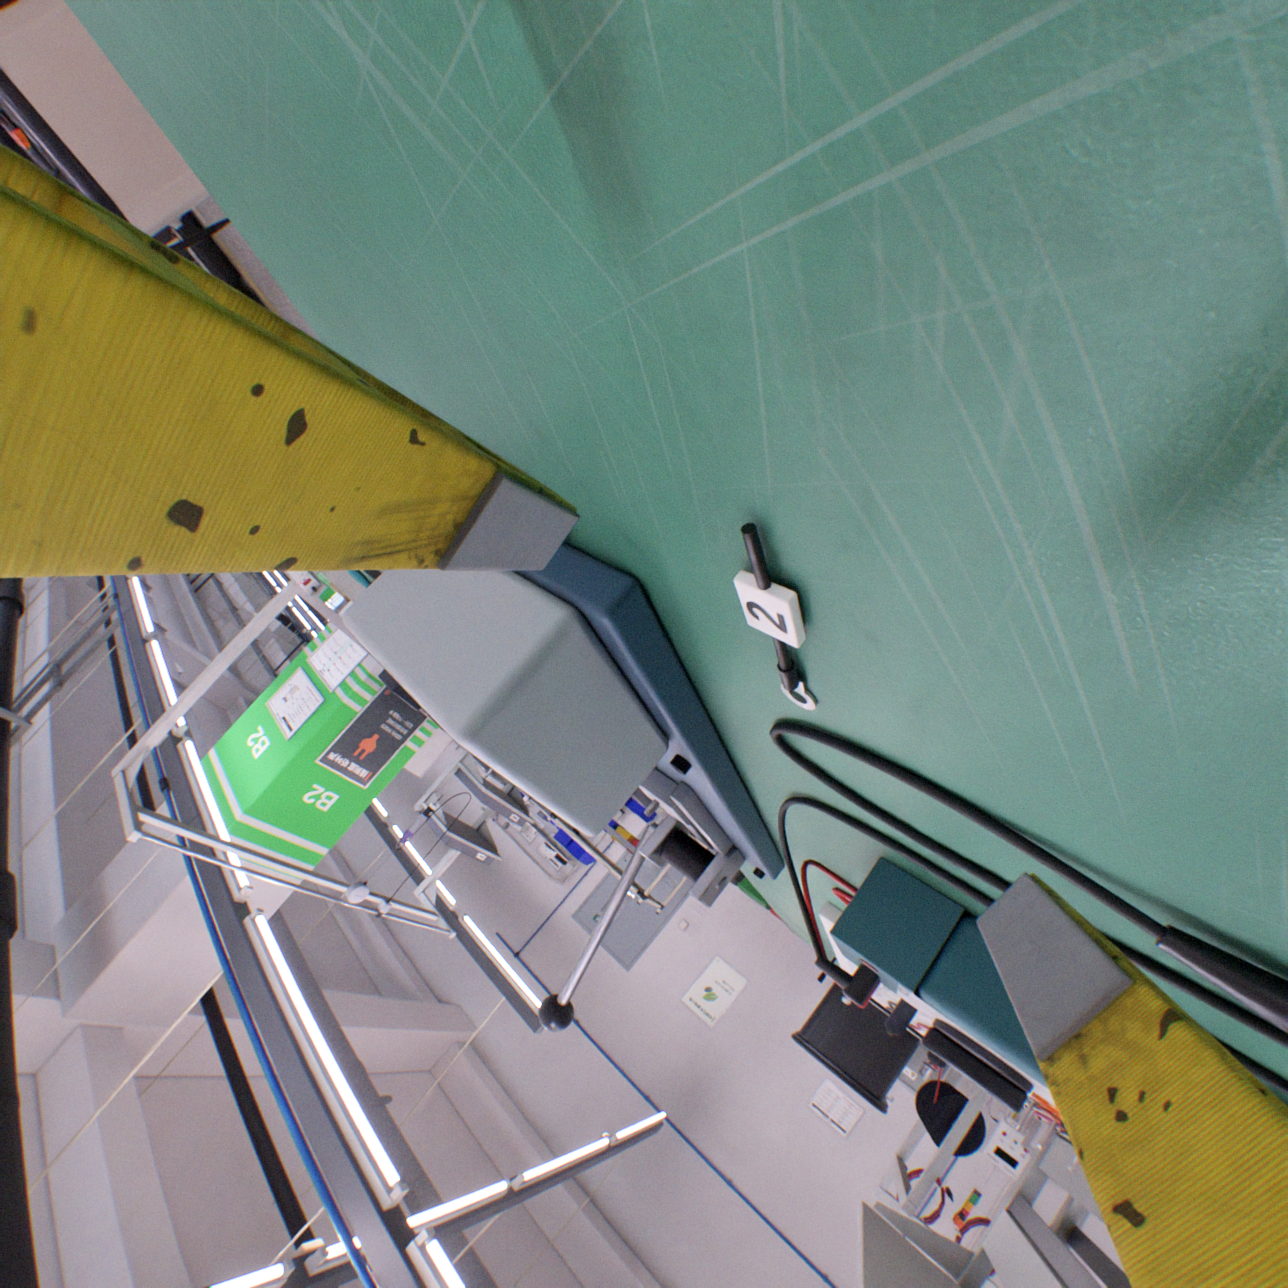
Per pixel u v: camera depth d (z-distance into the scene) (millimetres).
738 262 70
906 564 94
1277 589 51
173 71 117
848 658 133
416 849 7966
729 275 72
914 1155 4344
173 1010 3122
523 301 107
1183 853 95
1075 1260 688
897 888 241
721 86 52
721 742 281
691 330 85
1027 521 70
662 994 5891
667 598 183
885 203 52
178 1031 3349
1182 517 54
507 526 60
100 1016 2780
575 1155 3031
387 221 114
